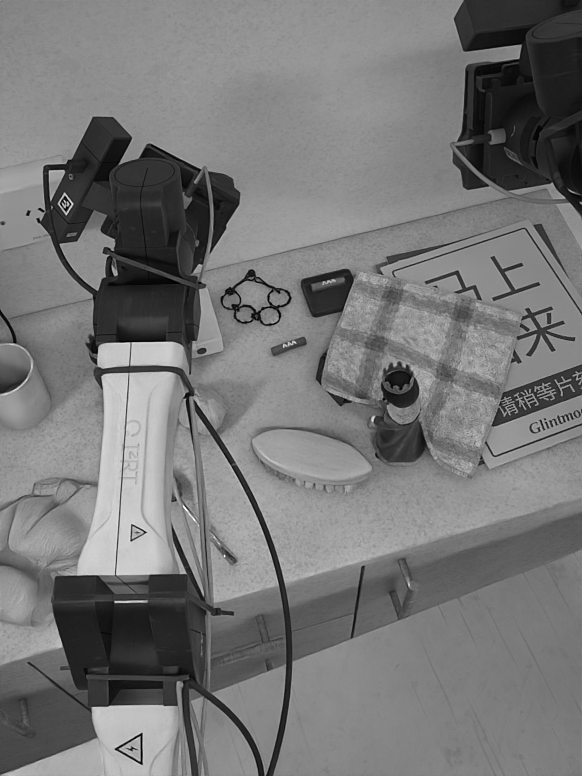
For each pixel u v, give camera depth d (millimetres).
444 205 1156
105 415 652
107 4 776
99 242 1033
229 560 936
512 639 886
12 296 1071
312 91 927
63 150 901
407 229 1153
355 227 1143
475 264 1111
